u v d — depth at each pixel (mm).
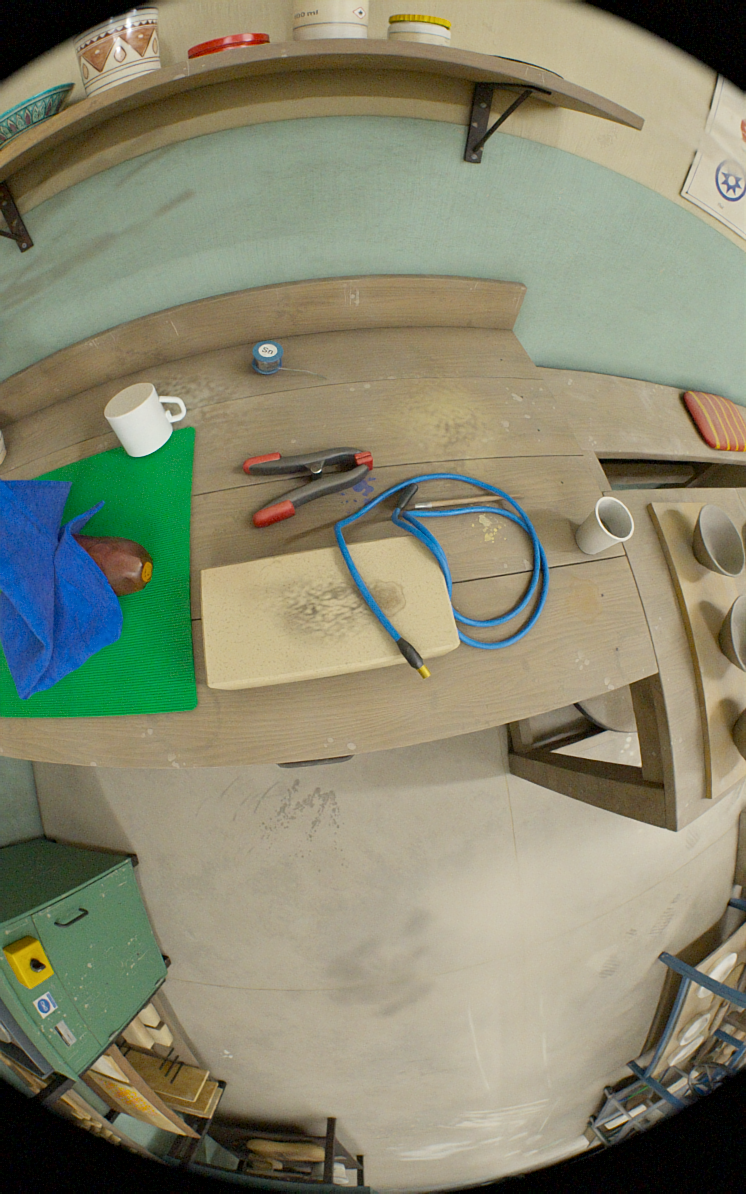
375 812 1053
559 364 677
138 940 699
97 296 369
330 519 428
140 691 353
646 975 697
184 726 349
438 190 324
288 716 358
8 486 264
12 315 314
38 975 251
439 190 324
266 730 352
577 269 440
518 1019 700
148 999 587
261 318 495
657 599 495
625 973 729
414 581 339
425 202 345
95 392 510
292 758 344
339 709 361
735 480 954
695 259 340
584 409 646
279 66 97
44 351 412
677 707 438
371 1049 663
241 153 236
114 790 1024
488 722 359
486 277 476
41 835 900
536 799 1062
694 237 294
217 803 1042
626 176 235
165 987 728
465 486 448
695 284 398
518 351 548
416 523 353
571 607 400
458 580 408
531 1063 545
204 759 339
